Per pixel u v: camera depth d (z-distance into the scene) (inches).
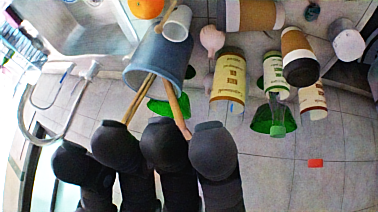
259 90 17.17
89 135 19.92
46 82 28.48
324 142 14.30
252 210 12.94
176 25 10.32
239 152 16.15
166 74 9.20
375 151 10.79
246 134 16.92
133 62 9.41
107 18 19.27
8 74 41.03
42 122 23.37
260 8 6.52
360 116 14.02
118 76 22.69
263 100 18.42
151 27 11.00
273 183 13.83
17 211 14.33
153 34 10.27
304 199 11.99
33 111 25.07
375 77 5.93
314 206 11.18
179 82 10.14
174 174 2.00
